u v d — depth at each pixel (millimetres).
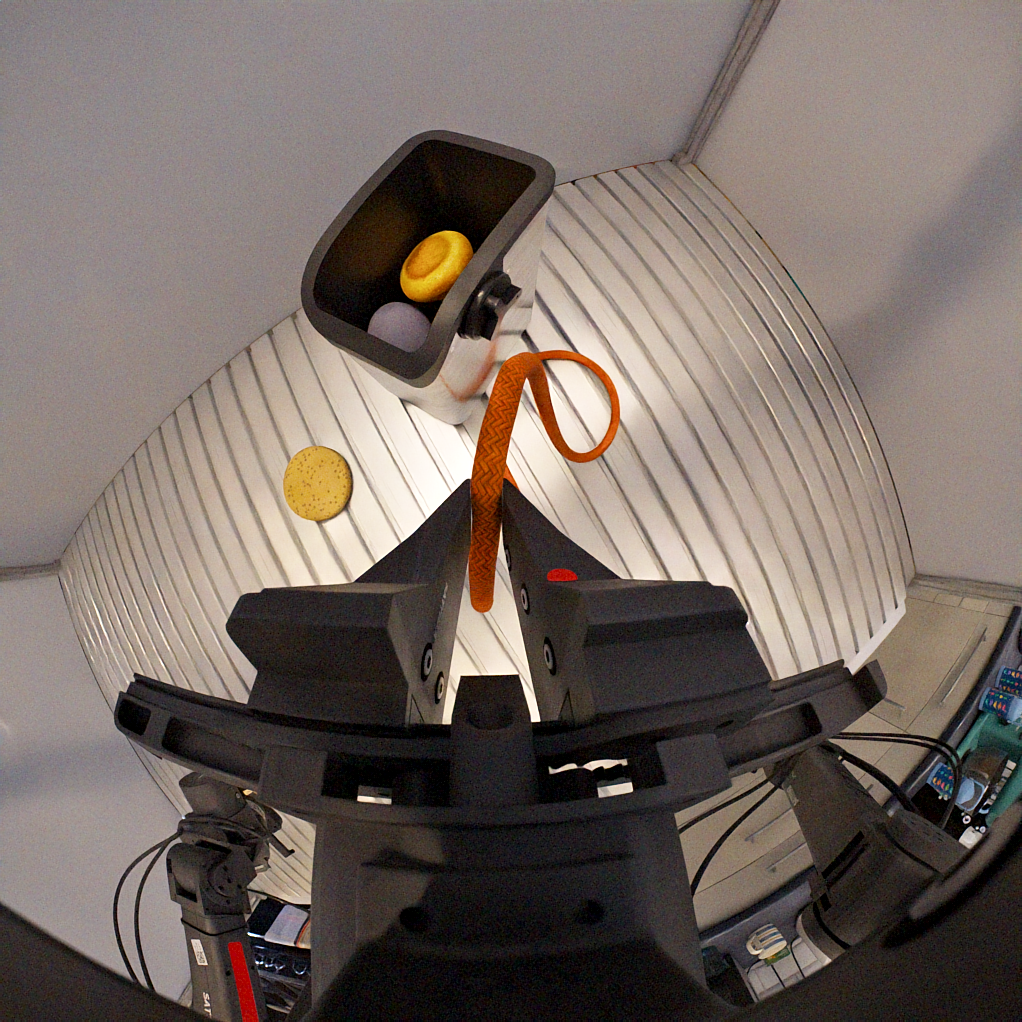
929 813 299
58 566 384
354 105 189
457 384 300
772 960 317
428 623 72
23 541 265
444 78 198
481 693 51
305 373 412
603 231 423
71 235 99
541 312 418
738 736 59
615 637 51
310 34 93
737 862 593
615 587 56
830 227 306
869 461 420
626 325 429
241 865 170
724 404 418
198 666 398
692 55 201
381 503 421
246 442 408
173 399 389
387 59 152
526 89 241
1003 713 291
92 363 227
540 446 413
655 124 340
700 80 249
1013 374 142
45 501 281
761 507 426
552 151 353
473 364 309
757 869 530
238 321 362
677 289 422
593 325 426
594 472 413
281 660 52
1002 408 176
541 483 412
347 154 242
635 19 147
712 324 421
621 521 412
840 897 66
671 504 414
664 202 427
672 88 267
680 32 162
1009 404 162
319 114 180
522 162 200
